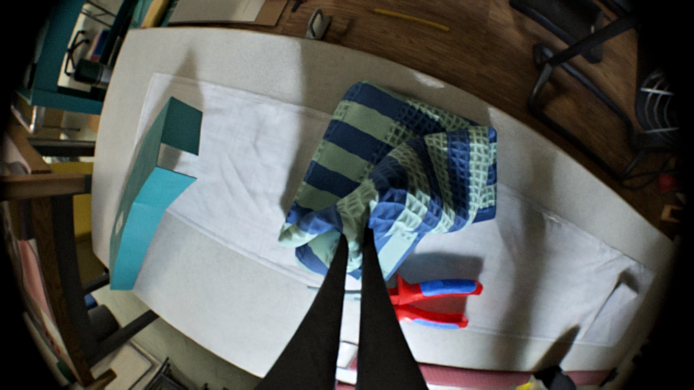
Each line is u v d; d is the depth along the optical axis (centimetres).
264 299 25.2
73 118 117.9
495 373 23.2
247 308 25.7
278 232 23.9
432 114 19.3
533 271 21.3
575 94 28.1
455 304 22.7
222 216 24.5
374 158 19.6
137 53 24.0
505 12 28.2
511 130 20.2
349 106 19.6
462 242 22.0
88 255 84.2
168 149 24.5
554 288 21.1
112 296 131.3
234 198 24.1
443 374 24.0
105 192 27.4
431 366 23.9
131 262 24.7
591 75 26.7
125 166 26.1
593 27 24.3
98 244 29.4
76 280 34.8
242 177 23.7
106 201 27.6
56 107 22.1
